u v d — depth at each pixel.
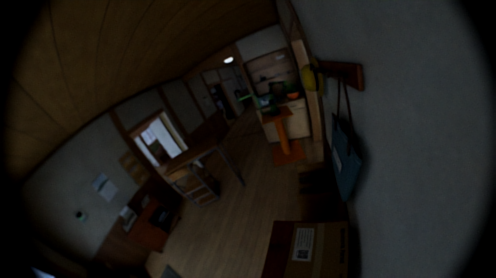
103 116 1.066
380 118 0.174
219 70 4.773
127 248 0.820
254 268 0.881
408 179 0.087
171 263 1.009
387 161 0.159
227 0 0.695
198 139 3.268
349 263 0.224
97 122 0.955
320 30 0.327
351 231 0.327
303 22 0.469
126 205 1.196
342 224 0.311
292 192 1.631
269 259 0.404
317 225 0.362
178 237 1.471
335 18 0.185
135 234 0.942
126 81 1.031
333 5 0.152
